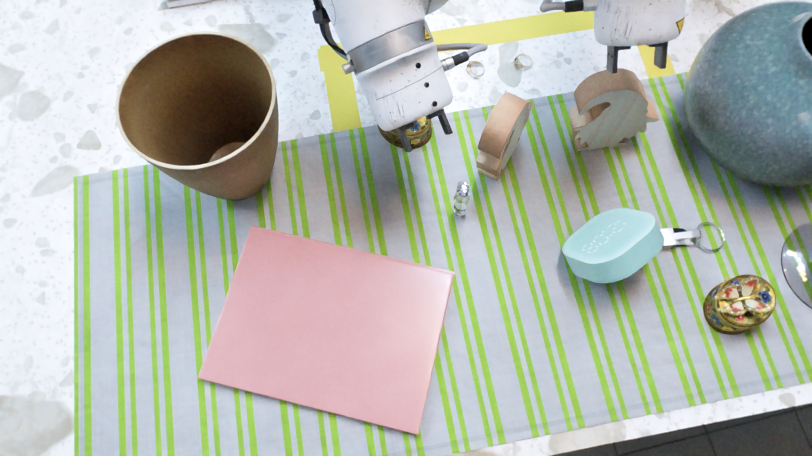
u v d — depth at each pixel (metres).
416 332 0.662
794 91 0.609
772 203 0.720
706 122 0.669
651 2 0.520
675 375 0.654
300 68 0.794
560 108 0.767
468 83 0.783
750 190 0.726
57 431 0.643
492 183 0.733
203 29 0.817
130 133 0.602
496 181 0.734
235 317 0.671
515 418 0.641
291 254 0.695
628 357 0.661
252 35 0.813
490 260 0.700
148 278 0.698
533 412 0.642
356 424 0.641
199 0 0.825
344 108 0.772
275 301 0.676
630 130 0.712
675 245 0.702
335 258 0.692
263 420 0.643
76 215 0.726
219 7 0.829
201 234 0.716
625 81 0.631
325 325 0.666
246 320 0.669
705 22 0.810
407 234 0.712
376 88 0.562
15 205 0.733
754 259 0.696
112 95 0.784
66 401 0.654
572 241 0.678
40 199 0.735
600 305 0.681
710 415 0.640
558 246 0.705
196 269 0.701
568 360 0.660
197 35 0.623
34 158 0.754
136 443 0.637
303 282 0.683
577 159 0.742
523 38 0.805
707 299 0.677
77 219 0.724
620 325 0.673
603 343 0.666
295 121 0.767
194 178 0.595
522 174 0.737
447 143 0.752
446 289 0.678
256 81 0.661
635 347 0.664
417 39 0.546
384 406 0.636
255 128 0.728
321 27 0.596
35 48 0.810
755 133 0.630
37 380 0.662
